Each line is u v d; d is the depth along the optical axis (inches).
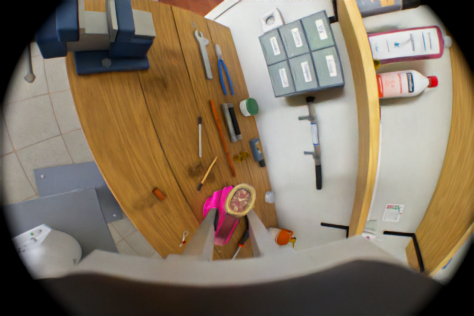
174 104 13.67
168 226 12.91
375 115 8.79
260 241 2.87
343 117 17.22
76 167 24.54
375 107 8.56
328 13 11.89
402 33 6.39
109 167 9.13
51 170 19.73
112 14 4.75
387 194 16.78
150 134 11.88
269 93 22.07
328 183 22.46
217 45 17.51
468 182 6.12
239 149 22.07
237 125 20.52
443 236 8.23
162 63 12.12
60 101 20.69
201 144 16.55
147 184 11.62
